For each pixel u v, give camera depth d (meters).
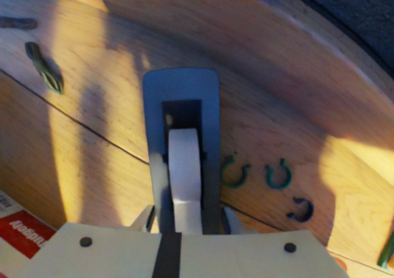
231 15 0.111
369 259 0.197
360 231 0.196
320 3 0.093
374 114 0.115
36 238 0.137
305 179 0.191
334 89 0.122
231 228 0.123
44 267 0.054
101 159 0.175
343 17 0.092
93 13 0.178
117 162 0.177
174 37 0.175
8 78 0.168
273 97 0.191
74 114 0.174
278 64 0.136
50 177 0.170
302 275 0.062
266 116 0.189
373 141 0.146
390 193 0.202
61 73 0.174
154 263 0.069
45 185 0.169
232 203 0.184
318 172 0.192
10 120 0.167
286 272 0.065
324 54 0.099
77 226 0.083
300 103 0.171
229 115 0.186
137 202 0.177
